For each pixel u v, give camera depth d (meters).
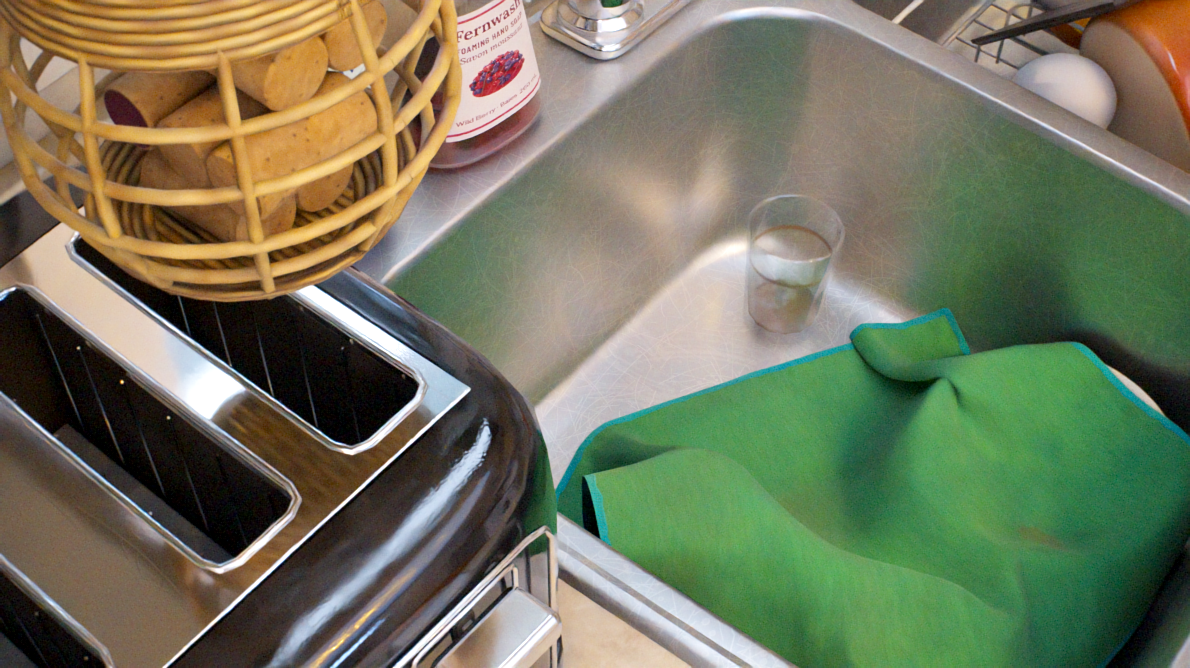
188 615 0.462
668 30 0.912
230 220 0.442
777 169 1.019
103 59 0.358
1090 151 0.863
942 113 0.913
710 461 0.796
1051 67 0.966
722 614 0.785
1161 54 0.904
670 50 0.904
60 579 0.468
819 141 0.990
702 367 1.002
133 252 0.402
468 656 0.492
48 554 0.473
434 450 0.504
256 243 0.400
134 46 0.354
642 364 1.000
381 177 0.477
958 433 0.912
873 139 0.961
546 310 0.936
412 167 0.419
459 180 0.832
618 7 0.880
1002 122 0.889
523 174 0.844
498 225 0.848
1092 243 0.900
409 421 0.510
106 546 0.476
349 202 0.475
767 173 1.022
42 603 0.461
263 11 0.355
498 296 0.884
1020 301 0.964
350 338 0.532
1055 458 0.912
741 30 0.936
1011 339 0.987
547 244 0.900
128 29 0.351
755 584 0.775
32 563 0.471
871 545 0.878
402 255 0.799
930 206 0.965
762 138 1.001
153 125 0.435
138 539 0.478
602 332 1.000
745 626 0.785
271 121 0.373
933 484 0.874
